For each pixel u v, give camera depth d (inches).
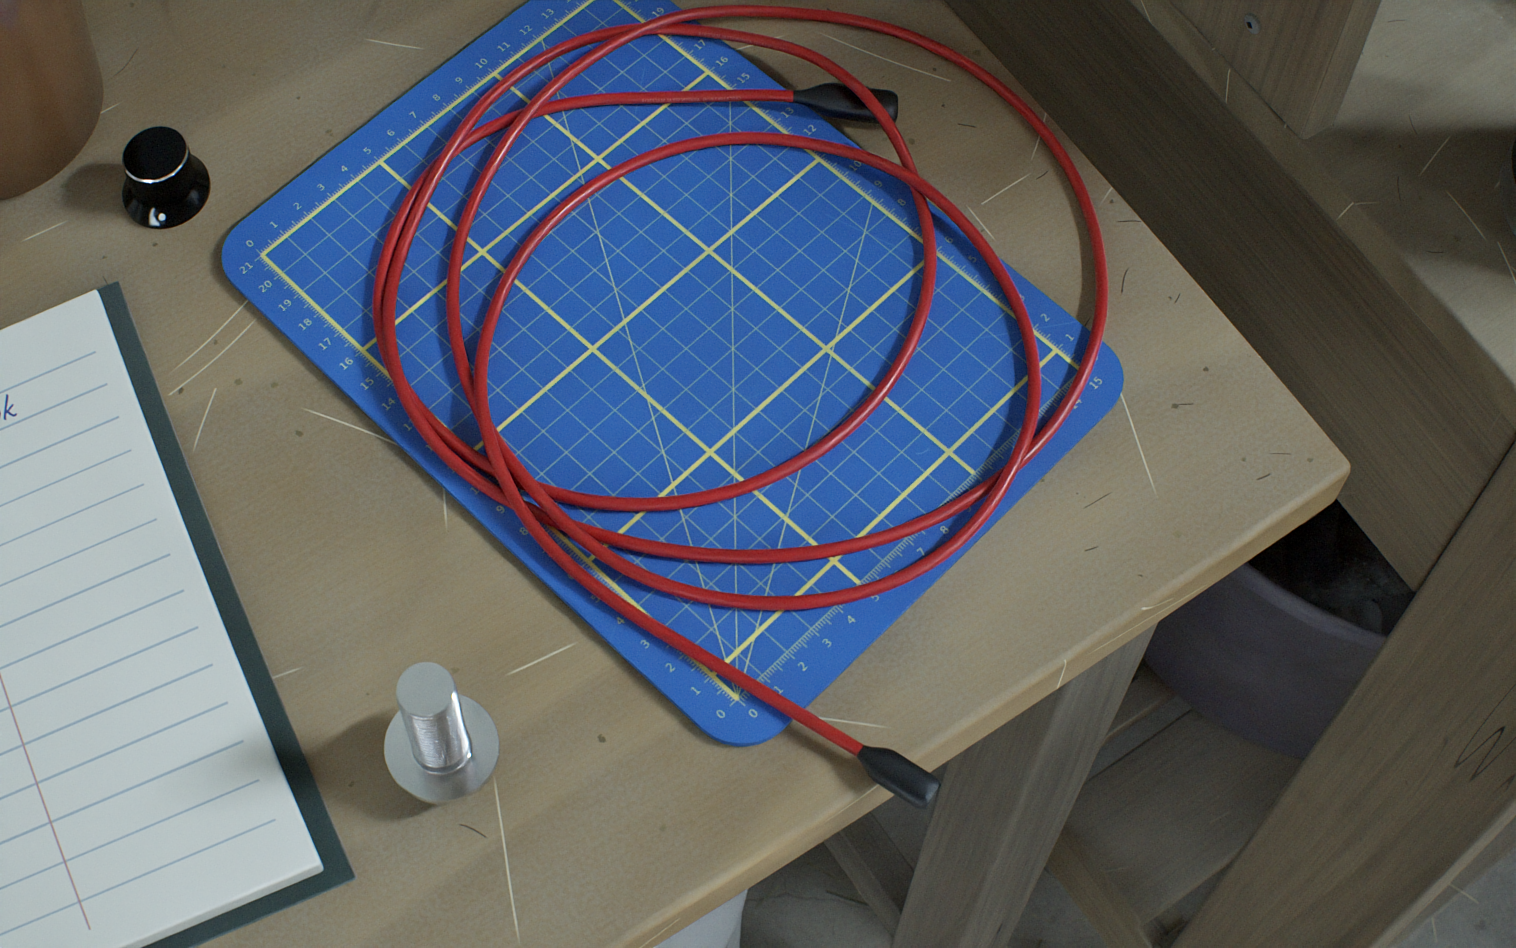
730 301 26.81
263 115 28.10
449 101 28.10
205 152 27.80
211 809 23.32
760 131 28.00
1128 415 26.40
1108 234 27.60
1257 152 31.00
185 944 22.90
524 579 25.15
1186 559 25.53
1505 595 30.60
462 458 25.70
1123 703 53.64
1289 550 54.69
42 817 23.18
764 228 27.31
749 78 28.40
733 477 25.70
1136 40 32.30
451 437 25.64
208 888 22.90
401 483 25.67
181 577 24.59
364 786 23.93
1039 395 26.11
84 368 25.82
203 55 28.55
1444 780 34.80
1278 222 31.46
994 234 27.54
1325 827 39.64
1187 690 52.34
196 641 24.23
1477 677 32.37
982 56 28.86
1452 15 30.65
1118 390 26.41
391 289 26.49
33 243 27.10
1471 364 28.37
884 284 26.99
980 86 28.63
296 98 28.24
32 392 25.64
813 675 24.59
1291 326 32.60
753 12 28.82
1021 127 28.34
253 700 23.98
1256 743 52.50
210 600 24.47
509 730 24.30
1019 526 25.66
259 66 28.47
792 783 24.12
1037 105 28.53
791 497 25.60
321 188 27.42
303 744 24.13
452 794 23.29
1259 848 42.74
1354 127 29.57
